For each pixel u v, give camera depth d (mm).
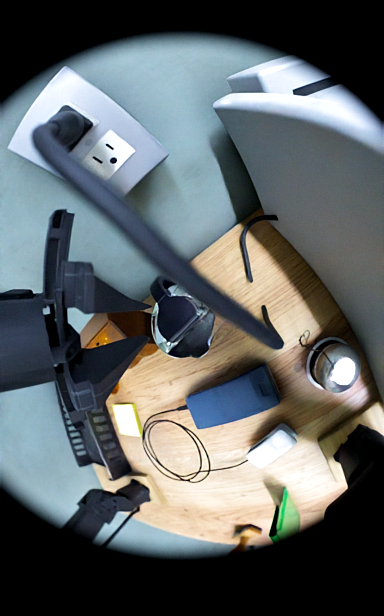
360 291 88
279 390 174
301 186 89
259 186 157
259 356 203
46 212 137
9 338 53
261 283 226
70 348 86
